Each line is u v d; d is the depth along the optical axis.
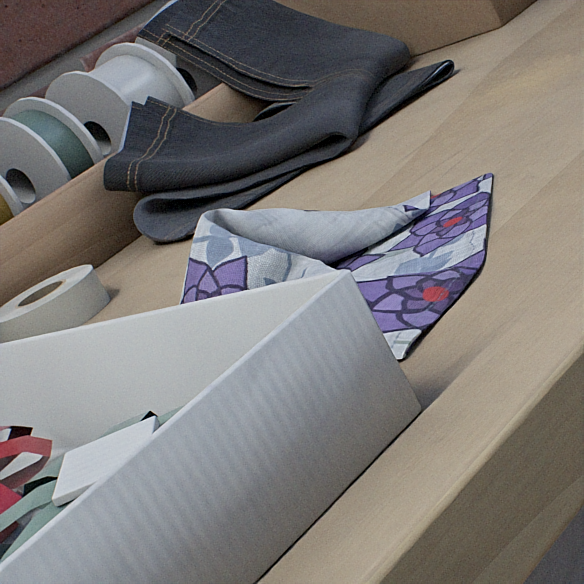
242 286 0.579
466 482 0.403
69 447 0.569
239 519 0.395
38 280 0.852
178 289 0.740
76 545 0.358
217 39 0.989
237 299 0.470
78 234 0.876
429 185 0.701
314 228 0.623
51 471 0.458
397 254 0.613
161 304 0.728
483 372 0.460
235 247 0.585
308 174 0.851
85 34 1.091
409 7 1.033
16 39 1.046
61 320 0.760
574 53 0.822
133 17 1.129
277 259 0.582
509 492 0.415
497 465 0.413
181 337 0.495
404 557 0.381
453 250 0.583
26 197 0.933
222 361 0.490
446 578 0.392
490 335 0.486
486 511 0.407
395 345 0.504
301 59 0.994
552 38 0.889
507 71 0.860
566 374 0.441
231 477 0.395
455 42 1.028
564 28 0.900
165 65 0.969
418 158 0.762
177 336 0.496
